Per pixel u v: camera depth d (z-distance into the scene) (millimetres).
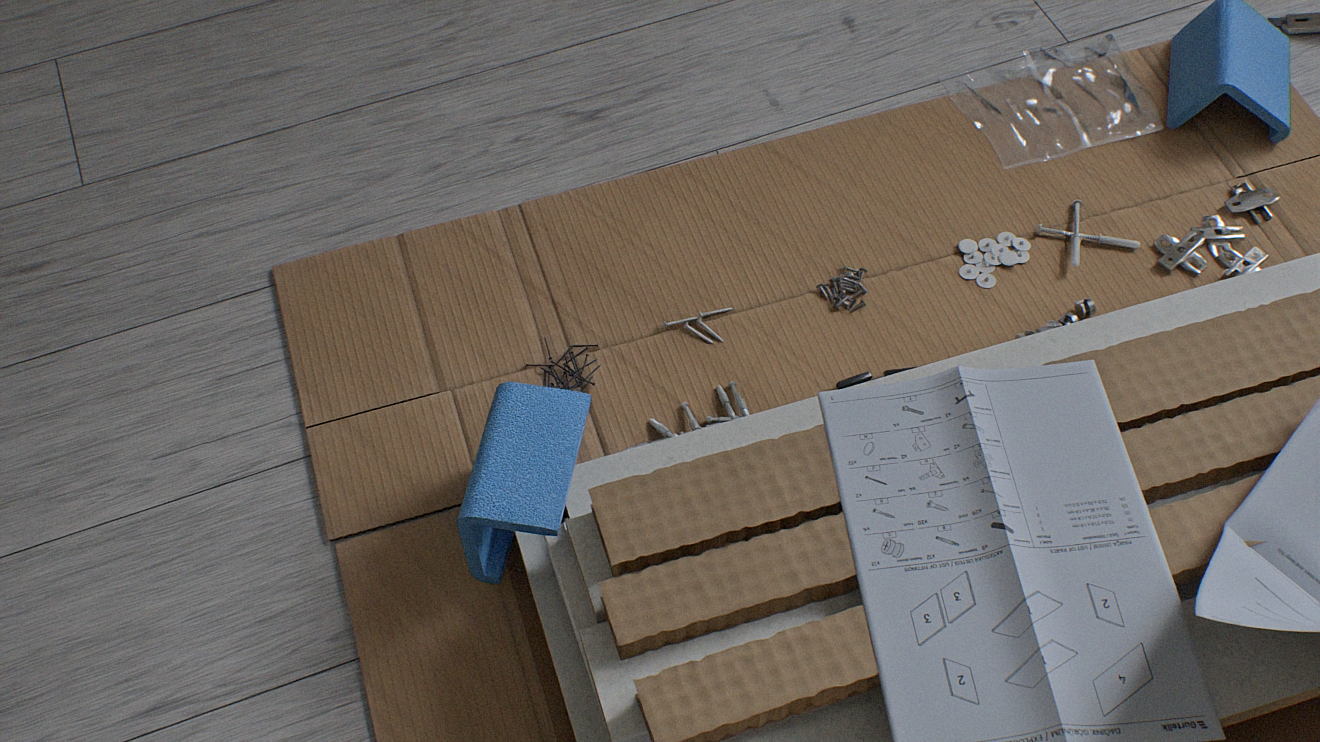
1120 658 995
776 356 1297
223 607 1177
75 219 1429
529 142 1469
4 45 1580
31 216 1433
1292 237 1359
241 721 1120
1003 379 1127
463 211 1417
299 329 1334
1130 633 1005
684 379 1286
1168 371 1129
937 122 1458
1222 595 979
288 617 1170
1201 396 1114
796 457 1095
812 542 1052
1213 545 1040
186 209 1431
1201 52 1442
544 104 1499
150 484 1248
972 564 1036
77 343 1339
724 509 1071
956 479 1075
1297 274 1258
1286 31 1518
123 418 1289
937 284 1339
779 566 1042
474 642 1147
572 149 1461
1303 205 1379
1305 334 1145
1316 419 1073
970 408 1099
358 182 1444
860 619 1016
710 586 1035
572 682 1082
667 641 1033
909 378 1208
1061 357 1216
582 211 1405
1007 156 1429
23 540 1220
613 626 1019
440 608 1165
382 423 1270
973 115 1462
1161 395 1116
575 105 1497
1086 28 1538
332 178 1449
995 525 1044
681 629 1024
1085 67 1498
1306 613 1011
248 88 1528
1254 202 1374
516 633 1150
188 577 1194
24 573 1202
